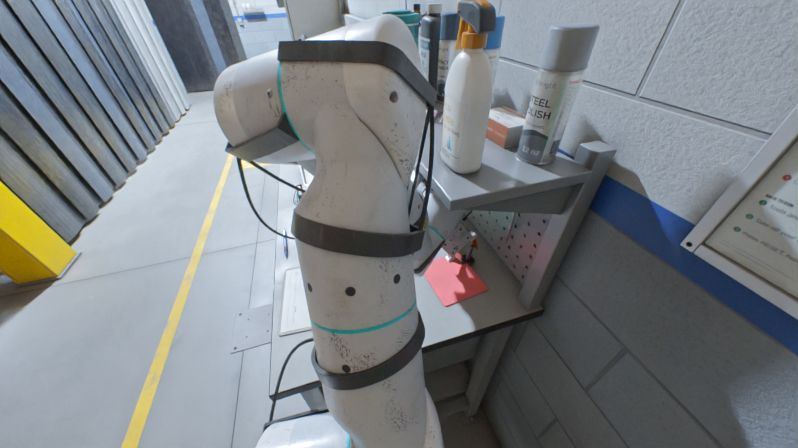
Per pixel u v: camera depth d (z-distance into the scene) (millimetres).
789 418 347
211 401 1421
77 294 1980
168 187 3071
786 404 347
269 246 2285
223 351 1620
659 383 494
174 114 4619
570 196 528
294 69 214
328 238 208
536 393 874
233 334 1695
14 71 2214
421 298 785
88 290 2004
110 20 3544
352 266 214
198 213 2676
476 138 435
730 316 381
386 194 219
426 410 291
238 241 2346
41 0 2585
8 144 2081
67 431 1344
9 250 1890
